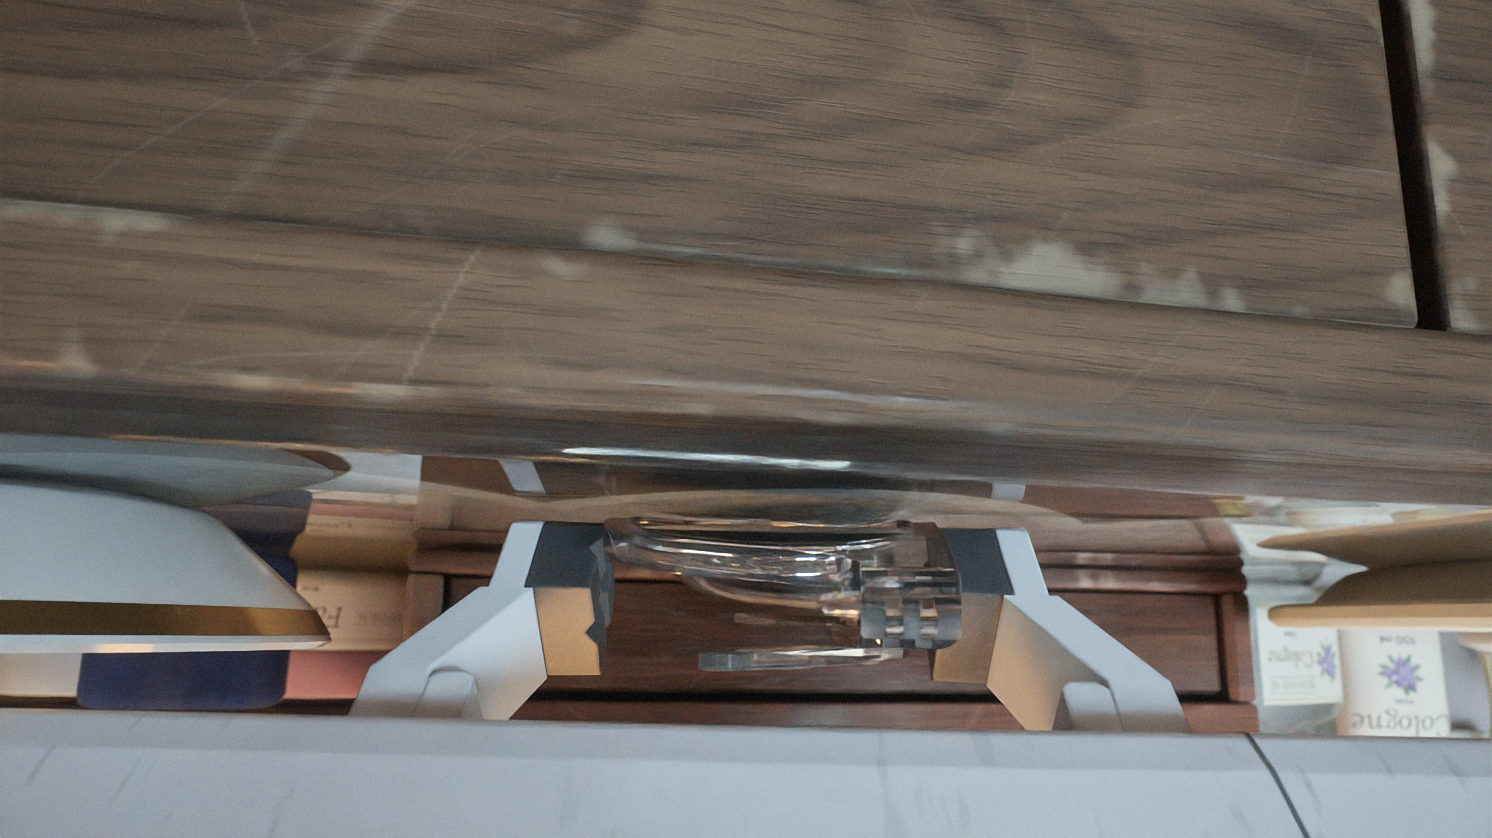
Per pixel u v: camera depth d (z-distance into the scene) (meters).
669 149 0.135
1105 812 0.098
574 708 0.252
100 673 0.253
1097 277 0.145
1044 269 0.143
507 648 0.138
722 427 0.125
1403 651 0.378
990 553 0.145
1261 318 0.136
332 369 0.109
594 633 0.146
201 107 0.123
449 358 0.111
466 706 0.121
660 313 0.117
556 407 0.116
